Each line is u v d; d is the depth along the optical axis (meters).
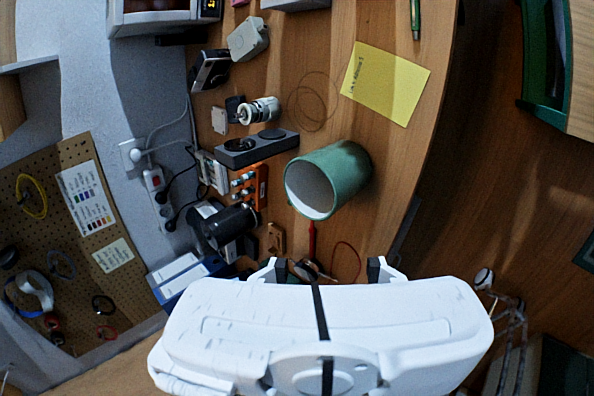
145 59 0.463
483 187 0.774
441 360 0.067
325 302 0.127
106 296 0.540
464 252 0.915
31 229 0.323
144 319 0.730
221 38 0.412
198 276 0.709
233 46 0.358
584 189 0.416
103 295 0.531
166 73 0.527
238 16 0.357
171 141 0.603
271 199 0.491
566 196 0.490
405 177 0.274
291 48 0.314
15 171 0.263
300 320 0.115
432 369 0.068
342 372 0.083
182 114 0.622
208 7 0.345
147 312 0.735
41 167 0.324
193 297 0.132
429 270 1.089
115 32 0.291
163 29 0.397
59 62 0.288
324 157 0.252
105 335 0.579
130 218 0.601
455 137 0.801
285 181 0.287
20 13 0.143
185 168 0.705
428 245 1.053
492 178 0.734
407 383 0.072
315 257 0.462
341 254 0.406
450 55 0.184
